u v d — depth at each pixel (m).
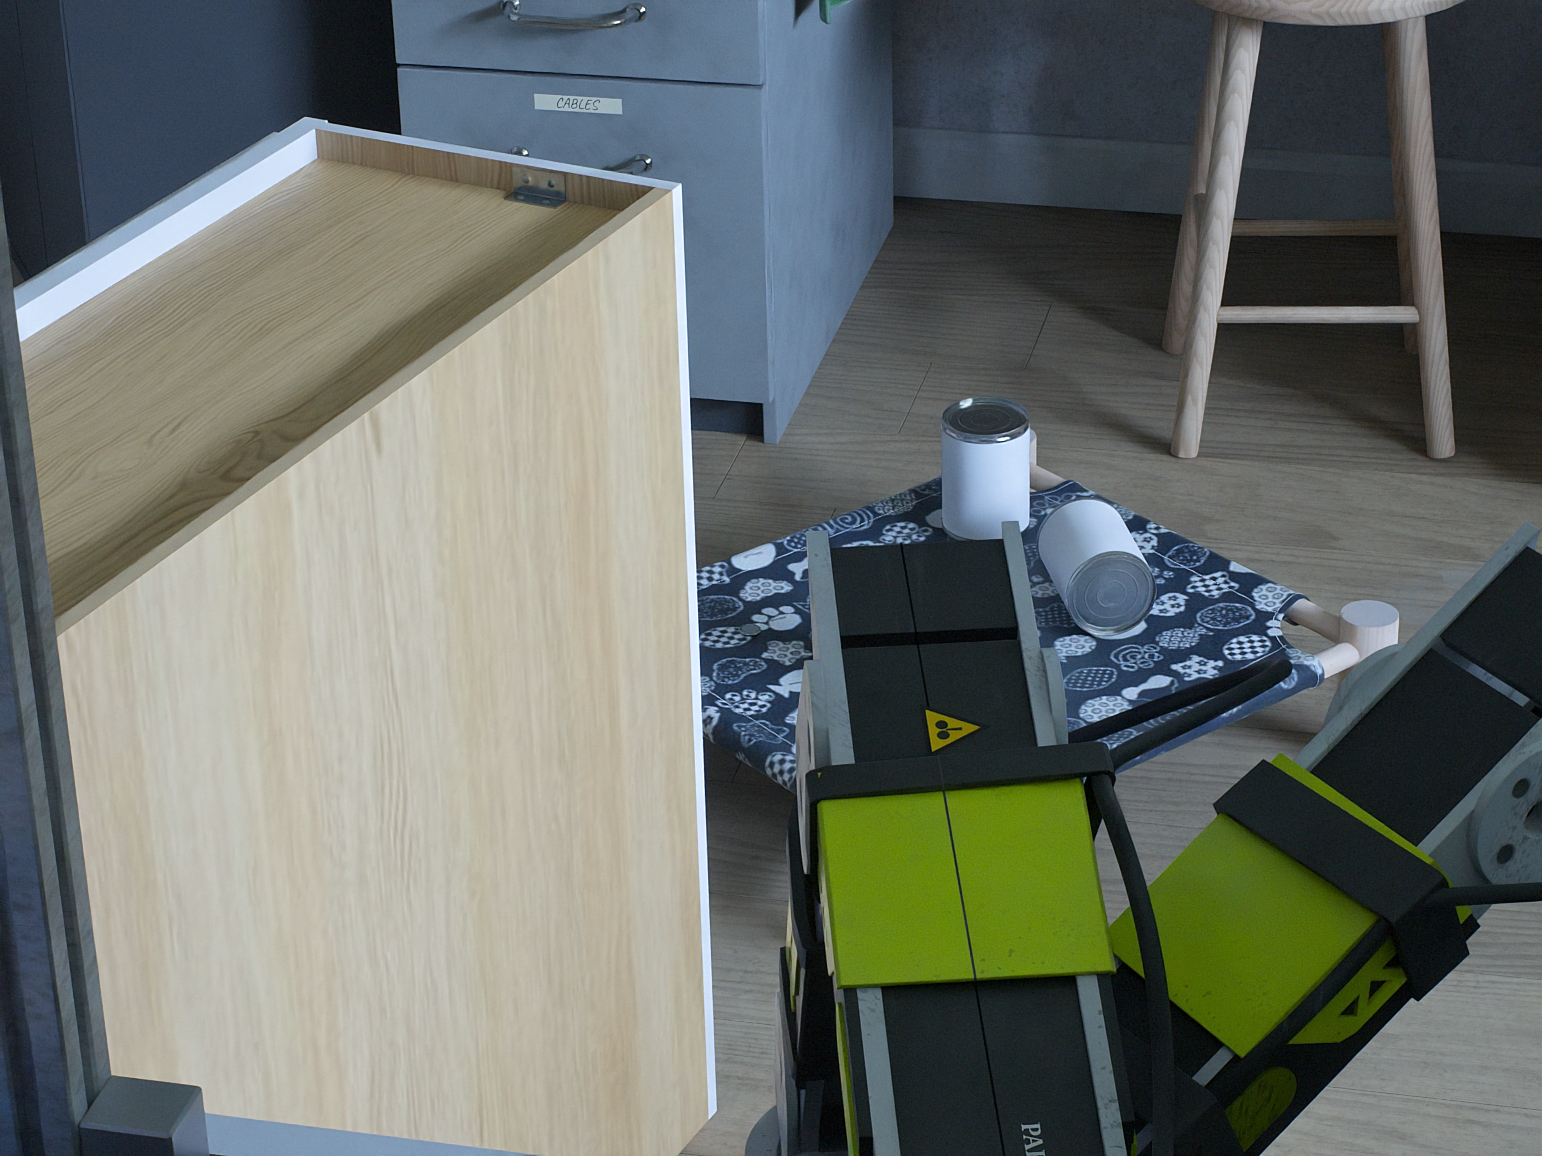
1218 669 3.347
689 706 2.816
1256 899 1.067
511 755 2.584
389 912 2.477
